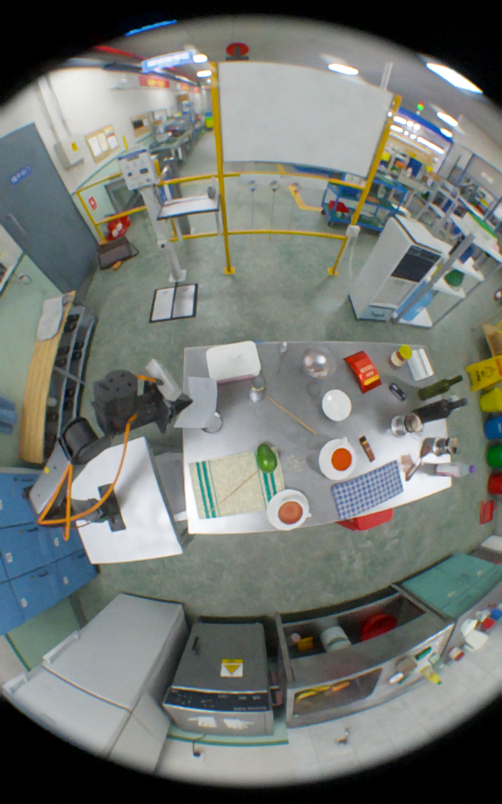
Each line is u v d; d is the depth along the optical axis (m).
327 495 0.734
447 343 1.759
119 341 1.703
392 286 1.310
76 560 0.984
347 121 0.475
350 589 1.214
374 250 1.248
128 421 0.348
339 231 2.129
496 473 1.391
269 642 1.084
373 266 1.322
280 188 2.432
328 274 1.904
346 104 0.348
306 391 0.829
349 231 1.343
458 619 0.436
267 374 0.844
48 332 1.218
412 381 0.847
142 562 1.265
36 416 1.075
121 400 0.306
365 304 1.561
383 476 0.741
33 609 0.417
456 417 1.557
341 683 0.498
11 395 0.982
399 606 0.972
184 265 1.919
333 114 0.448
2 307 0.799
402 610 0.980
